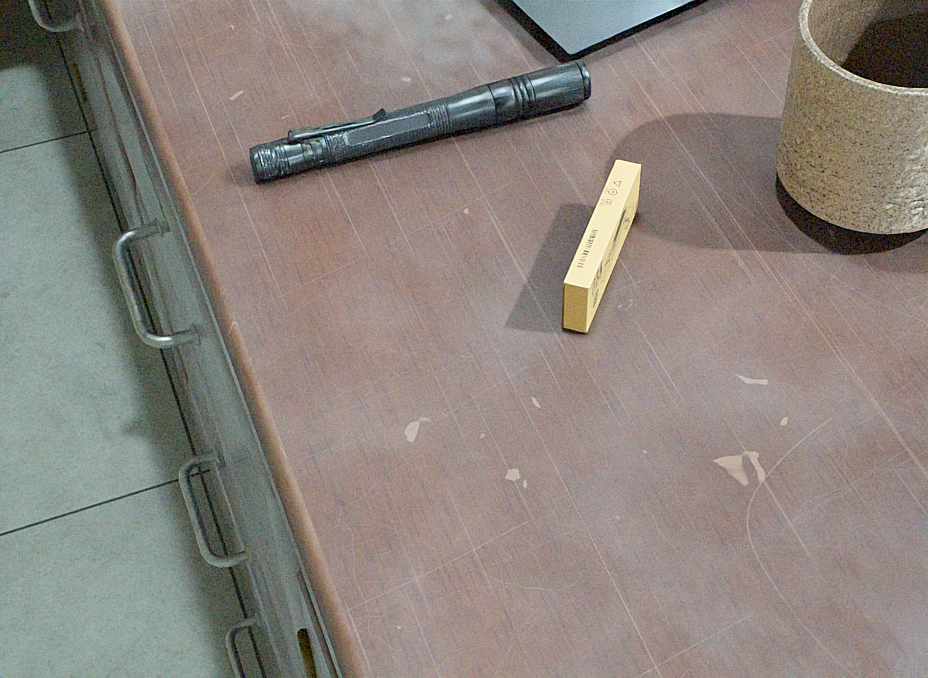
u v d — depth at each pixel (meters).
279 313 0.597
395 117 0.647
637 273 0.606
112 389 1.746
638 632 0.501
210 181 0.647
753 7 0.714
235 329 0.594
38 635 1.542
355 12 0.719
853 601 0.507
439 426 0.559
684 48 0.696
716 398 0.564
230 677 1.505
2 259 1.884
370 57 0.698
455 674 0.493
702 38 0.701
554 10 0.693
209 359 0.854
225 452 1.032
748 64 0.688
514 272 0.608
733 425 0.556
